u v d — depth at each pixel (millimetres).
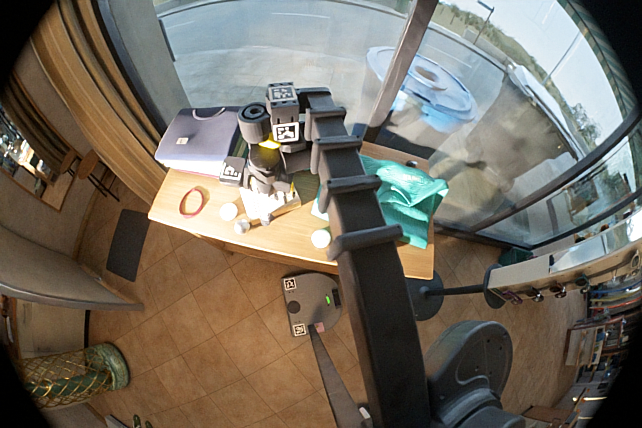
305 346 1088
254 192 553
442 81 818
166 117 892
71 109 336
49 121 450
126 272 1080
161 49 614
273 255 1104
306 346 1088
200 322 1063
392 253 155
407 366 123
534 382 886
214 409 837
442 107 721
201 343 1012
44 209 589
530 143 1068
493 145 1385
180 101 959
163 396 791
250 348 1047
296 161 264
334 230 185
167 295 1089
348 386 1003
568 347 922
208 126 509
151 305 1041
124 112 596
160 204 547
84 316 772
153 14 418
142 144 807
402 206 600
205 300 1120
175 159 472
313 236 549
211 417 804
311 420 888
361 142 192
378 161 645
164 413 725
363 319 136
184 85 1870
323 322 1011
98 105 433
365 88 944
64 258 781
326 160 186
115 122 565
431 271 554
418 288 1245
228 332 1067
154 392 785
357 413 193
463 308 1238
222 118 522
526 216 1666
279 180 328
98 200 1243
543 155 1033
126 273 1078
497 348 130
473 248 1431
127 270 1088
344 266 162
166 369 889
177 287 1121
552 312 1227
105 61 364
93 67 308
